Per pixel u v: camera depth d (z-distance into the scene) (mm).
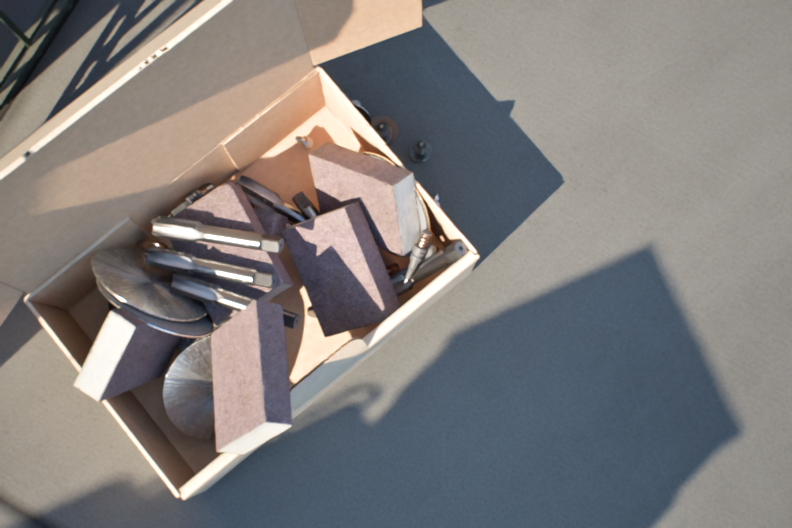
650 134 913
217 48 679
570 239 900
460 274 814
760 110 915
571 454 874
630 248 898
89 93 587
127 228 820
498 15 929
